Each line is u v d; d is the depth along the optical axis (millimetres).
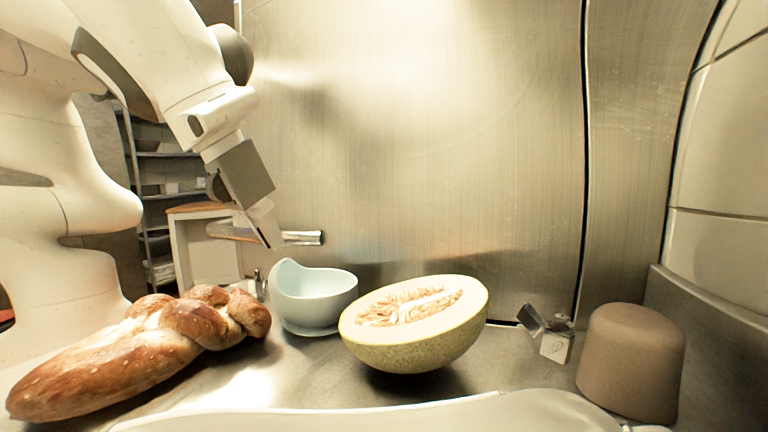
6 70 480
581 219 364
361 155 469
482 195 411
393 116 440
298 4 472
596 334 243
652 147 314
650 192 323
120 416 234
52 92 528
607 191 345
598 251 360
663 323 225
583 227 382
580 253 393
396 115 438
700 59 292
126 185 2127
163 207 2785
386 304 335
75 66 493
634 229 337
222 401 247
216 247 2487
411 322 314
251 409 154
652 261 333
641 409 218
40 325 576
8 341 577
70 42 389
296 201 530
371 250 487
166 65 249
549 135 364
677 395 219
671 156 309
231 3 2071
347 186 486
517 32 353
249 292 441
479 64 381
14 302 570
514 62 363
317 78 478
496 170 399
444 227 438
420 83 417
